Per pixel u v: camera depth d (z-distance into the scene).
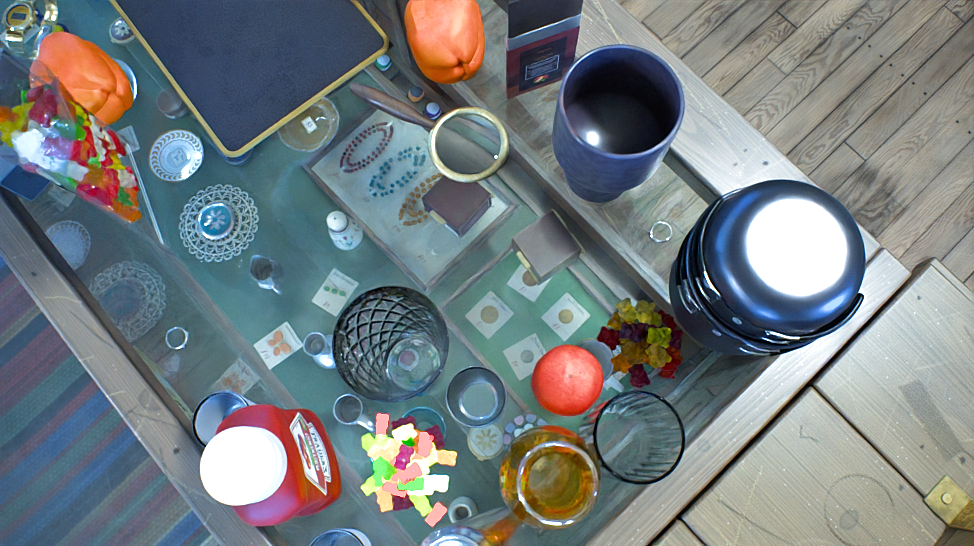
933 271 0.630
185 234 1.214
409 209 1.199
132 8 0.696
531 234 0.875
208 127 0.668
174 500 1.481
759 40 1.704
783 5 1.724
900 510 0.584
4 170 0.620
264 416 0.481
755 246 0.479
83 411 1.528
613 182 0.555
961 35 1.697
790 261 0.476
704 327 0.560
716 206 0.509
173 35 0.687
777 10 1.722
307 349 1.078
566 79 0.525
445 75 0.644
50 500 1.486
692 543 0.582
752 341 0.512
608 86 0.592
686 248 0.546
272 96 0.670
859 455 0.595
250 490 0.440
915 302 0.624
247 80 0.675
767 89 1.674
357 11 0.692
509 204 1.207
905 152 1.630
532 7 0.548
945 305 0.623
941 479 0.587
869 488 0.589
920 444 0.596
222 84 0.674
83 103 0.622
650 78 0.557
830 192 1.611
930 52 1.688
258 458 0.444
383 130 1.235
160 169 1.230
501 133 0.662
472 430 1.118
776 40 1.703
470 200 0.886
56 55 0.616
